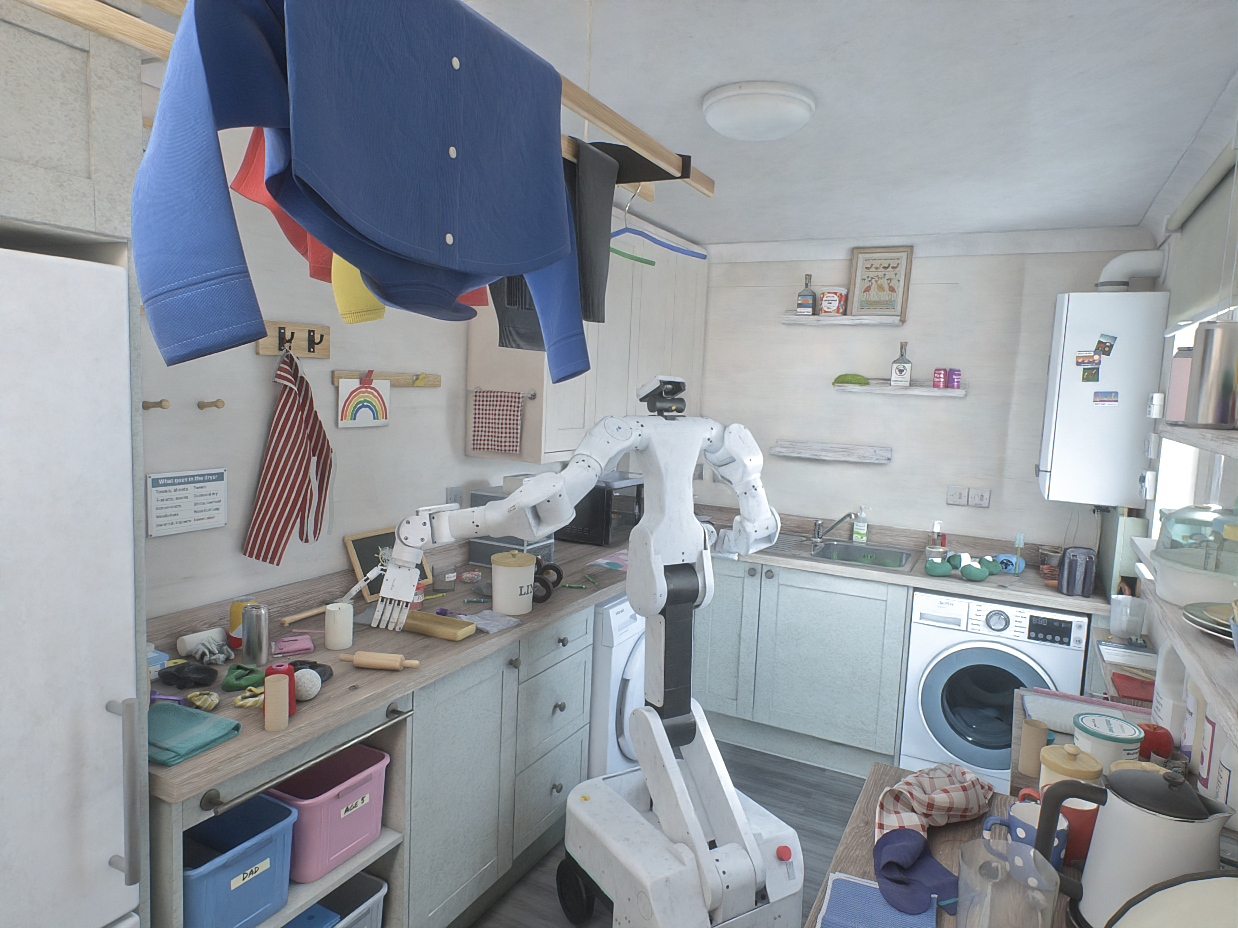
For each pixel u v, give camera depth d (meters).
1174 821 0.979
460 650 2.052
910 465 3.678
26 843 1.163
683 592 2.258
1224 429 1.055
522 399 2.774
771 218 3.316
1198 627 0.952
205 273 0.544
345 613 2.016
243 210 2.054
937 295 3.572
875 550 3.670
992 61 1.676
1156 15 1.451
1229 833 1.345
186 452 1.972
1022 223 3.206
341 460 2.421
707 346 4.091
